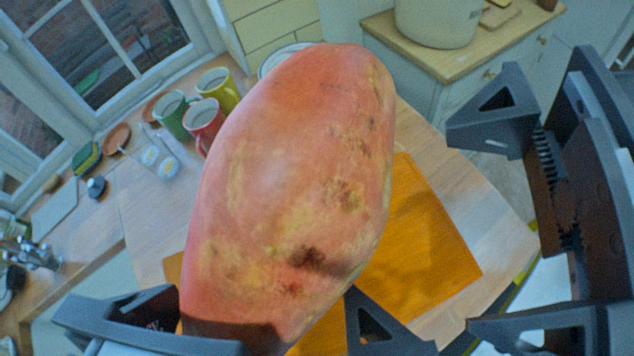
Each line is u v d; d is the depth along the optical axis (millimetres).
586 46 64
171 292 117
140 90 717
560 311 52
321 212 85
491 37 638
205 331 96
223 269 85
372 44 774
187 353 61
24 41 378
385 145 106
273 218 80
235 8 513
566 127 91
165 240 490
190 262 97
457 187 459
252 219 80
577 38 830
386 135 108
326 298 98
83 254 499
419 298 379
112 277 583
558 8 720
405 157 498
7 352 369
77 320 66
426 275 395
